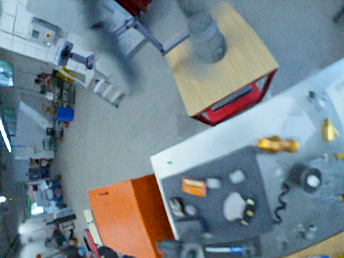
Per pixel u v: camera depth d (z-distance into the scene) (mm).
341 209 210
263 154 415
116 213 728
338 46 624
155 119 1753
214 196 413
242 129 461
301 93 347
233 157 394
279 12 983
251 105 1181
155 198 771
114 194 738
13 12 455
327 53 718
